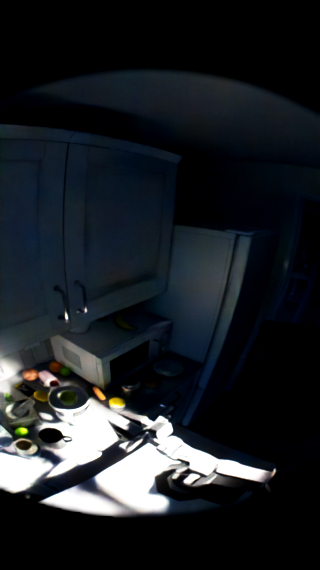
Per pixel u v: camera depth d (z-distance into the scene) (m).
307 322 2.806
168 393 1.075
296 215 1.247
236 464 0.384
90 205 0.723
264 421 1.472
